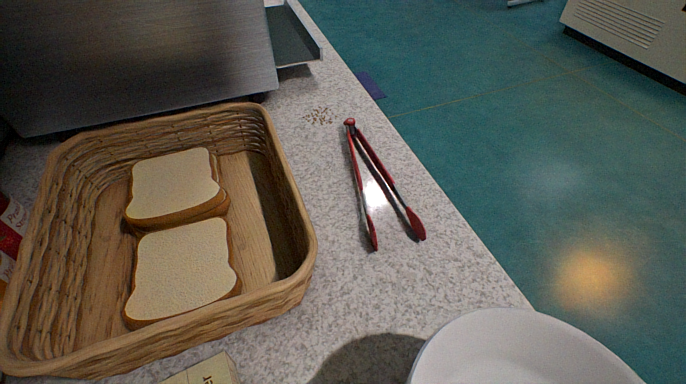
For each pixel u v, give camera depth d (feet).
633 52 7.626
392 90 7.509
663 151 6.058
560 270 4.560
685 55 6.833
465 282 1.257
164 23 1.542
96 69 1.577
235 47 1.715
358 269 1.297
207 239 1.277
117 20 1.478
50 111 1.634
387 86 7.620
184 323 0.919
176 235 1.291
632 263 4.621
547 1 10.598
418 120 6.777
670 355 3.870
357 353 1.099
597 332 4.032
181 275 1.180
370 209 1.491
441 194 1.543
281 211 1.474
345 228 1.425
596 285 4.417
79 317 1.176
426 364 0.723
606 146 6.171
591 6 8.174
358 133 1.739
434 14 10.163
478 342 0.806
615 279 4.470
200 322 0.980
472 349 0.809
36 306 1.030
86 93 1.631
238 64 1.778
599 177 5.670
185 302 1.115
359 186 1.494
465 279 1.265
